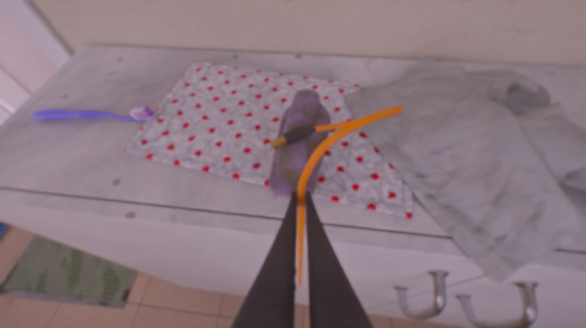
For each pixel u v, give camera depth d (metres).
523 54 0.393
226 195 0.280
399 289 0.392
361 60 0.413
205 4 0.391
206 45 0.450
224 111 0.350
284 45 0.431
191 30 0.430
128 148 0.317
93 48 0.458
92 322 0.969
